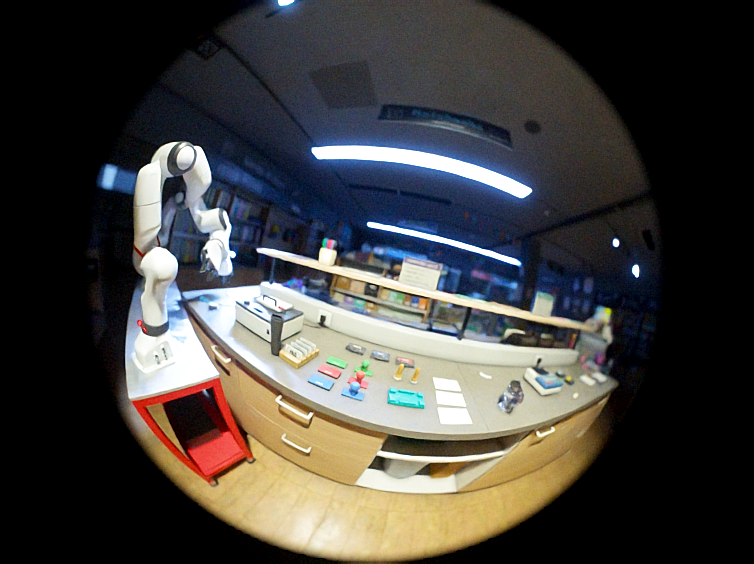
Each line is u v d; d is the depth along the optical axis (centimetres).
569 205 125.6
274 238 321.9
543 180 125.4
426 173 239.9
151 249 18.2
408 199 367.2
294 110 130.0
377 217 586.4
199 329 54.1
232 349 44.5
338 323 93.2
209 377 29.2
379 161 238.7
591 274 250.9
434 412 40.4
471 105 86.5
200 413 32.8
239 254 244.0
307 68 68.4
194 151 20.1
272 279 109.3
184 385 19.1
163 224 44.3
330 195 448.8
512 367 71.3
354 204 493.9
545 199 155.8
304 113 137.6
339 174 310.2
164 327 22.5
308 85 92.0
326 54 54.4
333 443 39.0
